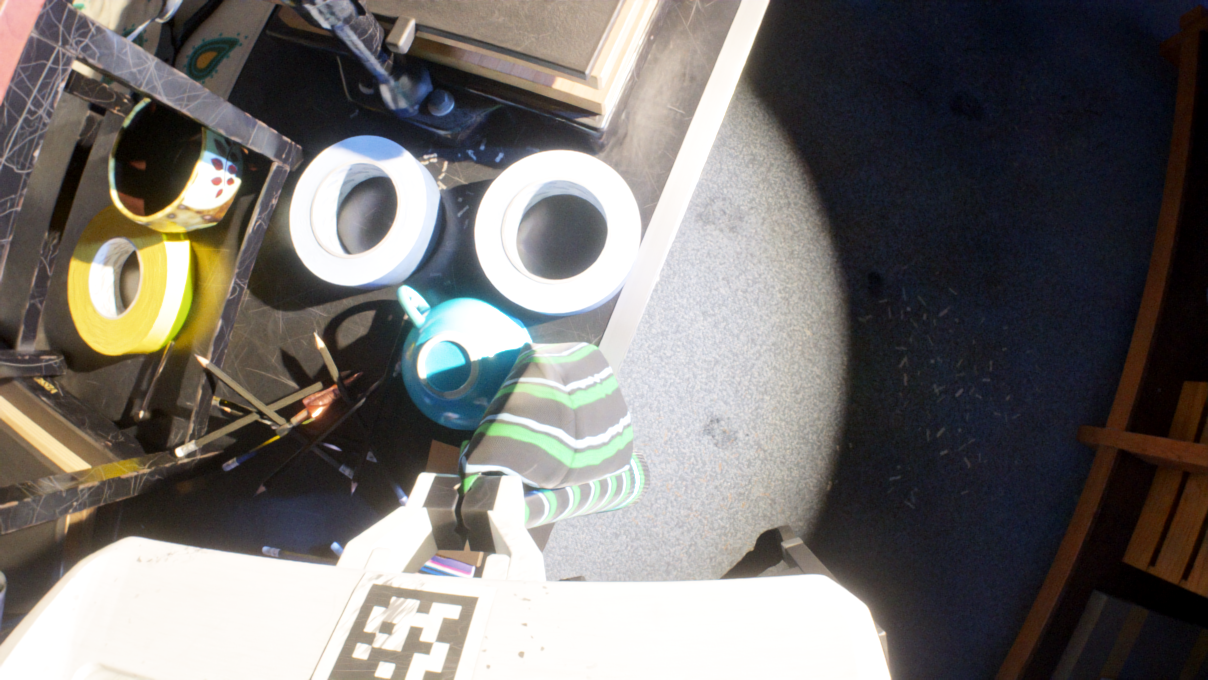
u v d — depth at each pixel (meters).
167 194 0.427
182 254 0.437
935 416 0.989
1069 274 0.973
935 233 0.988
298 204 0.409
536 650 0.099
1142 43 0.957
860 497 0.996
